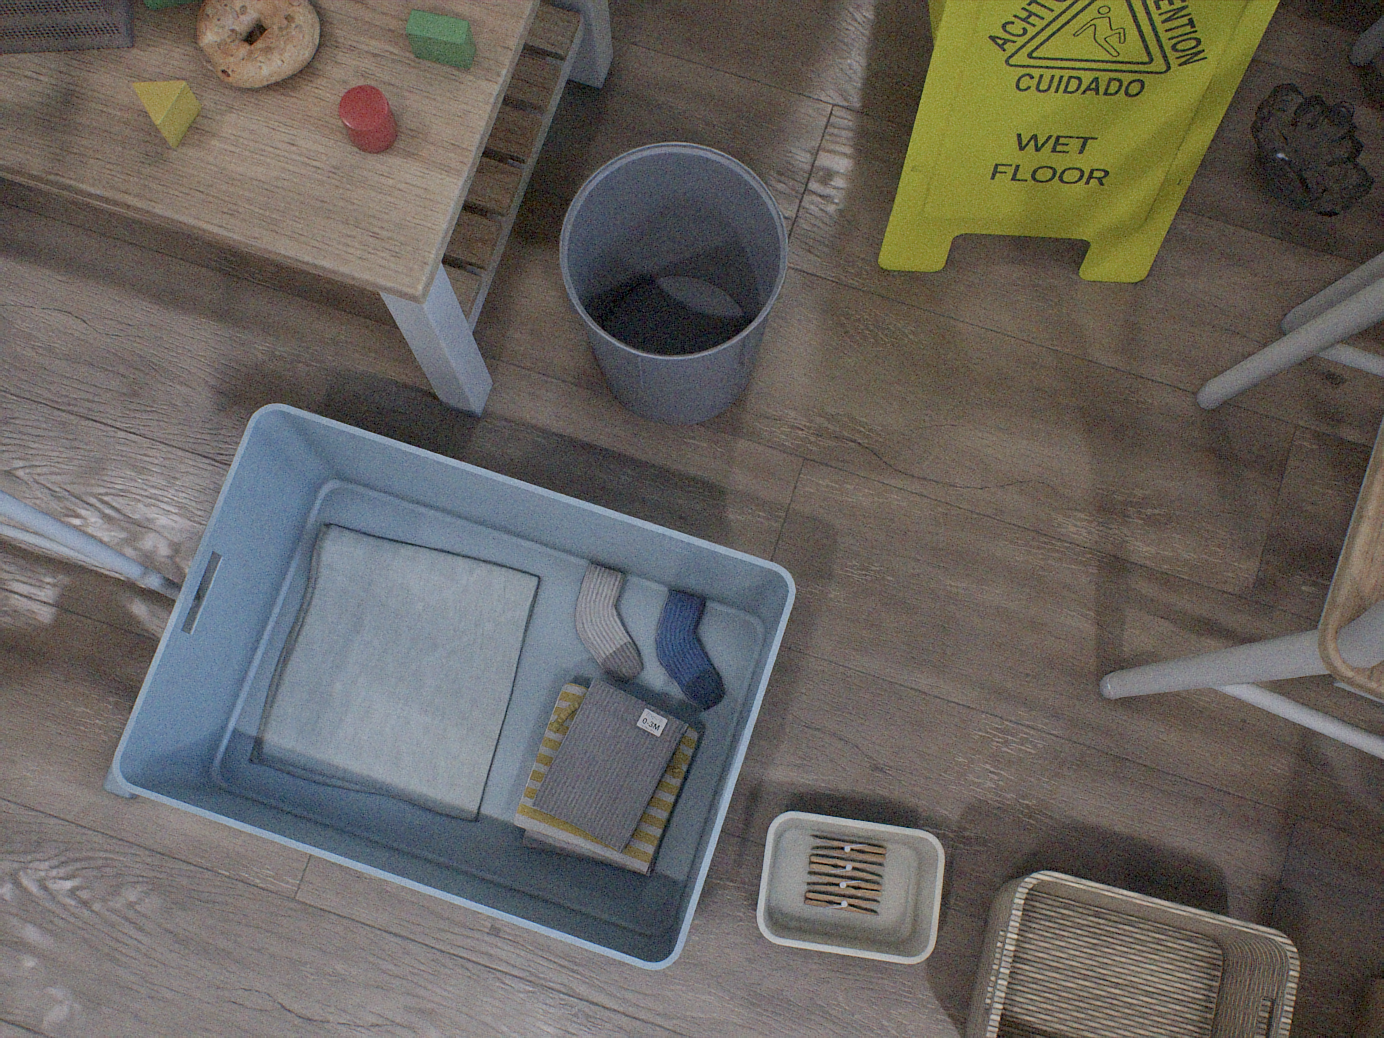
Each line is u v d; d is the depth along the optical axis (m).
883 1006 1.453
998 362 1.580
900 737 1.504
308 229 1.167
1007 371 1.578
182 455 1.567
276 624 1.528
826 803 1.492
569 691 1.474
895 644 1.522
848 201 1.617
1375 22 1.653
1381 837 1.481
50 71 1.195
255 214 1.170
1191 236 1.606
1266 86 1.639
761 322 1.346
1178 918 1.370
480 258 1.439
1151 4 1.209
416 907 1.475
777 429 1.568
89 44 1.192
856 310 1.593
